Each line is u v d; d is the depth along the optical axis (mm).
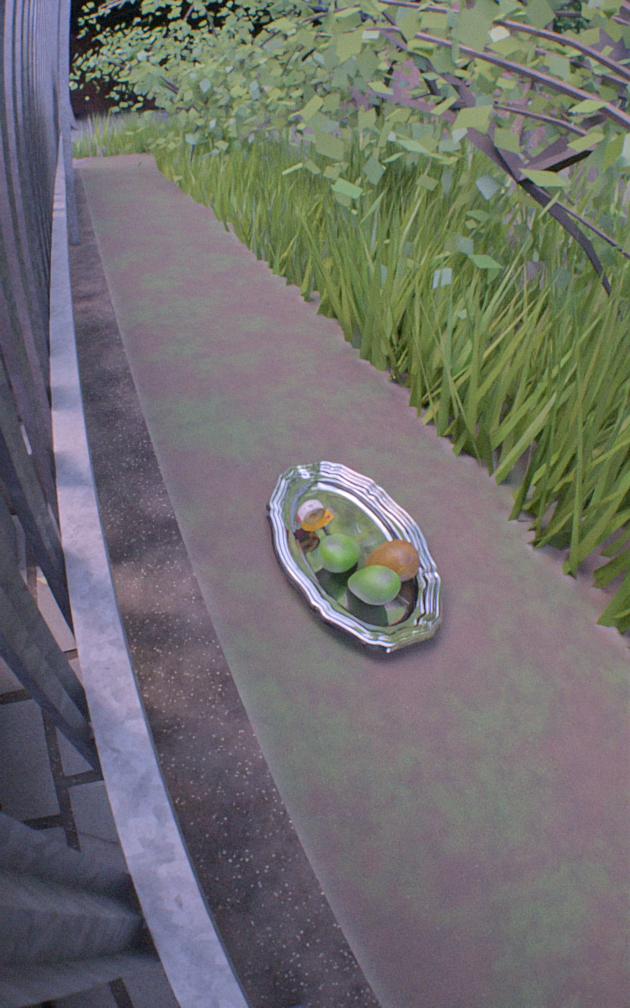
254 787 624
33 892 142
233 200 2598
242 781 628
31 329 549
